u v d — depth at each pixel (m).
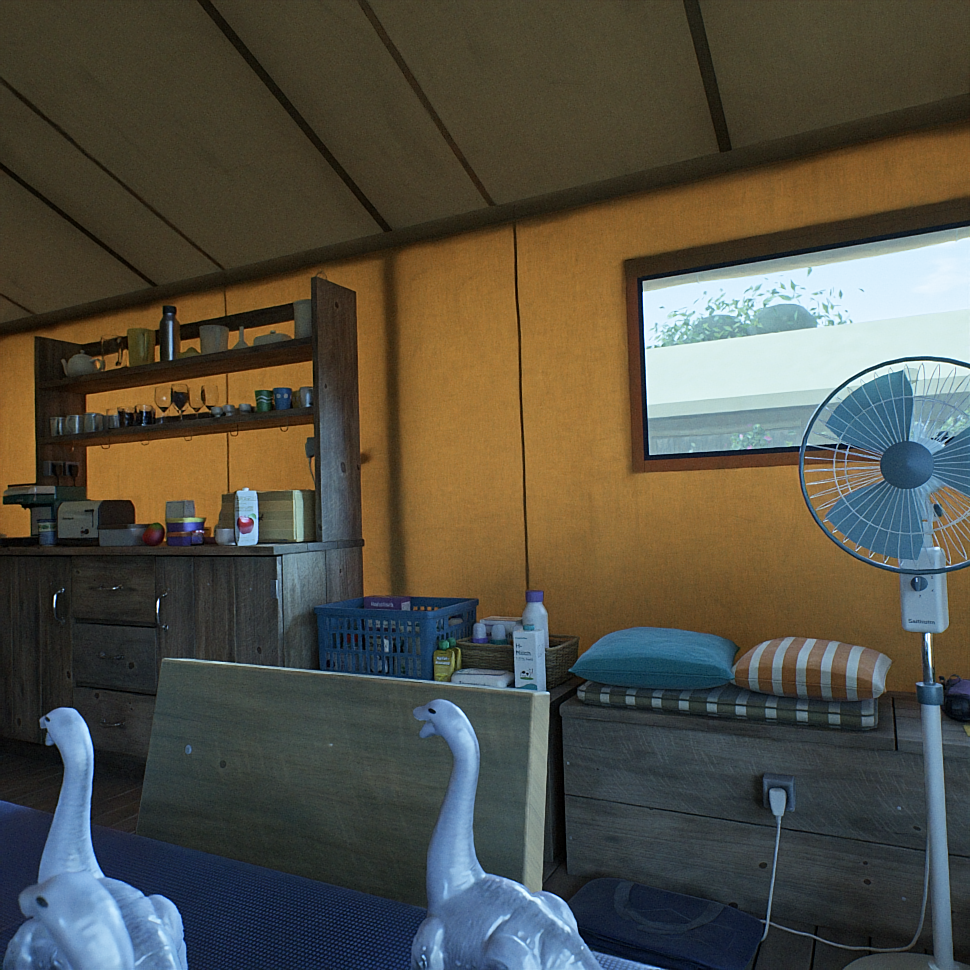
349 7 2.113
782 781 1.756
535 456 2.689
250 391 3.323
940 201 2.119
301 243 3.138
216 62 2.370
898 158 2.161
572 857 2.040
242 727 0.636
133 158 2.802
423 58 2.232
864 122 2.212
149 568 2.809
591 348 2.579
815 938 1.706
